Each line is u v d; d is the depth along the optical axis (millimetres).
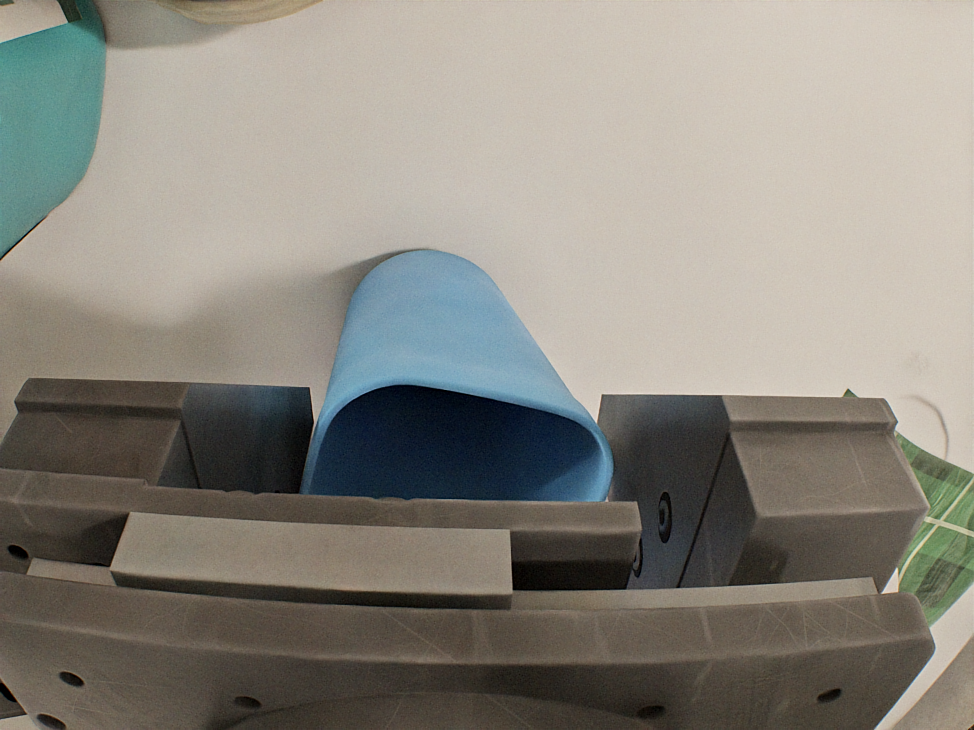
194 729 79
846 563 95
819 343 280
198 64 214
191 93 218
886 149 245
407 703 72
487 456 236
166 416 98
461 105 229
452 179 240
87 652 71
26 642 70
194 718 78
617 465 169
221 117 222
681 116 236
